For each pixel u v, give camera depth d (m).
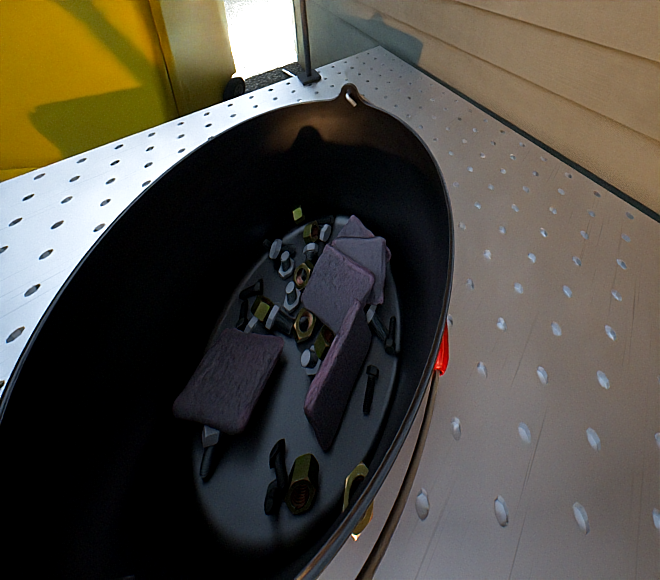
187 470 0.228
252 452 0.237
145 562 0.160
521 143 0.607
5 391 0.147
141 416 0.213
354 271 0.321
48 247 0.378
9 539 0.121
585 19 0.511
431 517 0.216
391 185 0.381
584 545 0.209
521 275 0.372
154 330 0.243
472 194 0.483
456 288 0.355
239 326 0.302
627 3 0.460
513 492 0.228
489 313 0.333
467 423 0.258
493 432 0.254
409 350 0.263
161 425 0.227
